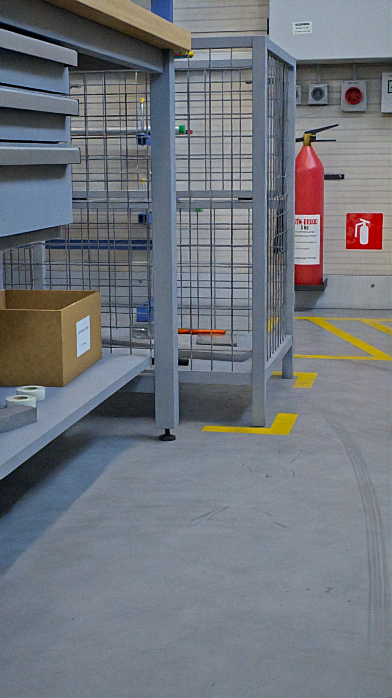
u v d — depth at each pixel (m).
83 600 1.519
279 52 2.568
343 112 4.257
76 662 1.333
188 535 1.776
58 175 1.632
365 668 1.311
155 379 2.342
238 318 4.148
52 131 1.600
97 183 4.524
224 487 2.032
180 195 2.991
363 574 1.605
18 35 1.399
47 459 2.231
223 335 2.917
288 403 2.717
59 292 2.282
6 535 1.784
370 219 4.308
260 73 2.338
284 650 1.360
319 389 2.876
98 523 1.838
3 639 1.398
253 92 2.349
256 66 2.337
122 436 2.410
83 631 1.420
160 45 2.143
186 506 1.924
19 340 2.004
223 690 1.260
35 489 2.030
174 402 2.346
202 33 4.317
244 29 4.280
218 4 4.283
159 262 2.292
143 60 2.061
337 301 4.387
